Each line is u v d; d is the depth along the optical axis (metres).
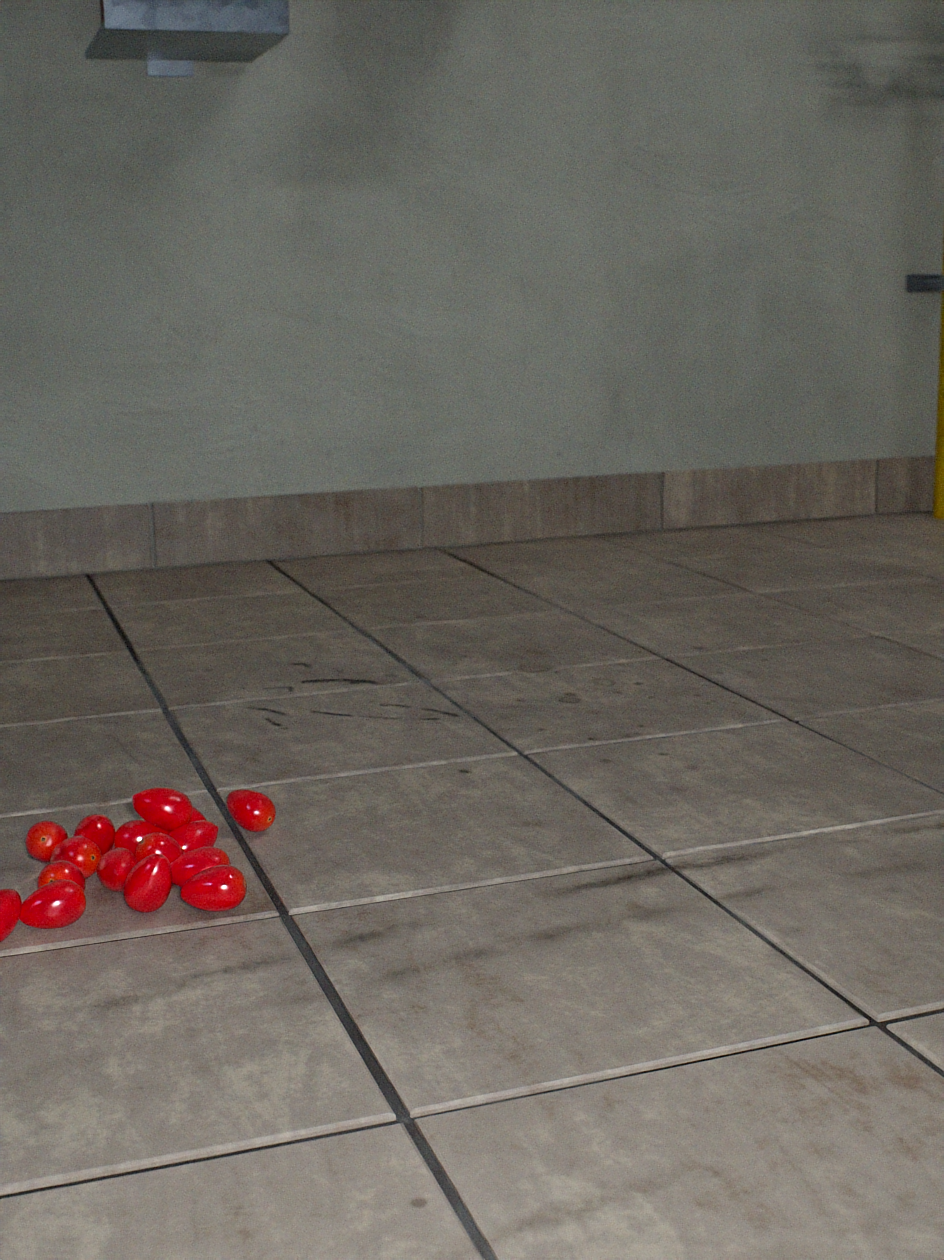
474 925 0.730
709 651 1.273
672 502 1.895
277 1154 0.536
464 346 1.773
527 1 1.716
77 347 1.629
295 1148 0.539
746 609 1.432
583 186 1.782
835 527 1.909
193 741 1.041
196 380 1.678
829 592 1.504
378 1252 0.479
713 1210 0.497
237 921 0.744
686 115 1.807
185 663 1.262
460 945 0.707
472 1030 0.625
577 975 0.674
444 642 1.321
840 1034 0.614
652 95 1.788
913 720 1.057
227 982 0.673
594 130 1.773
